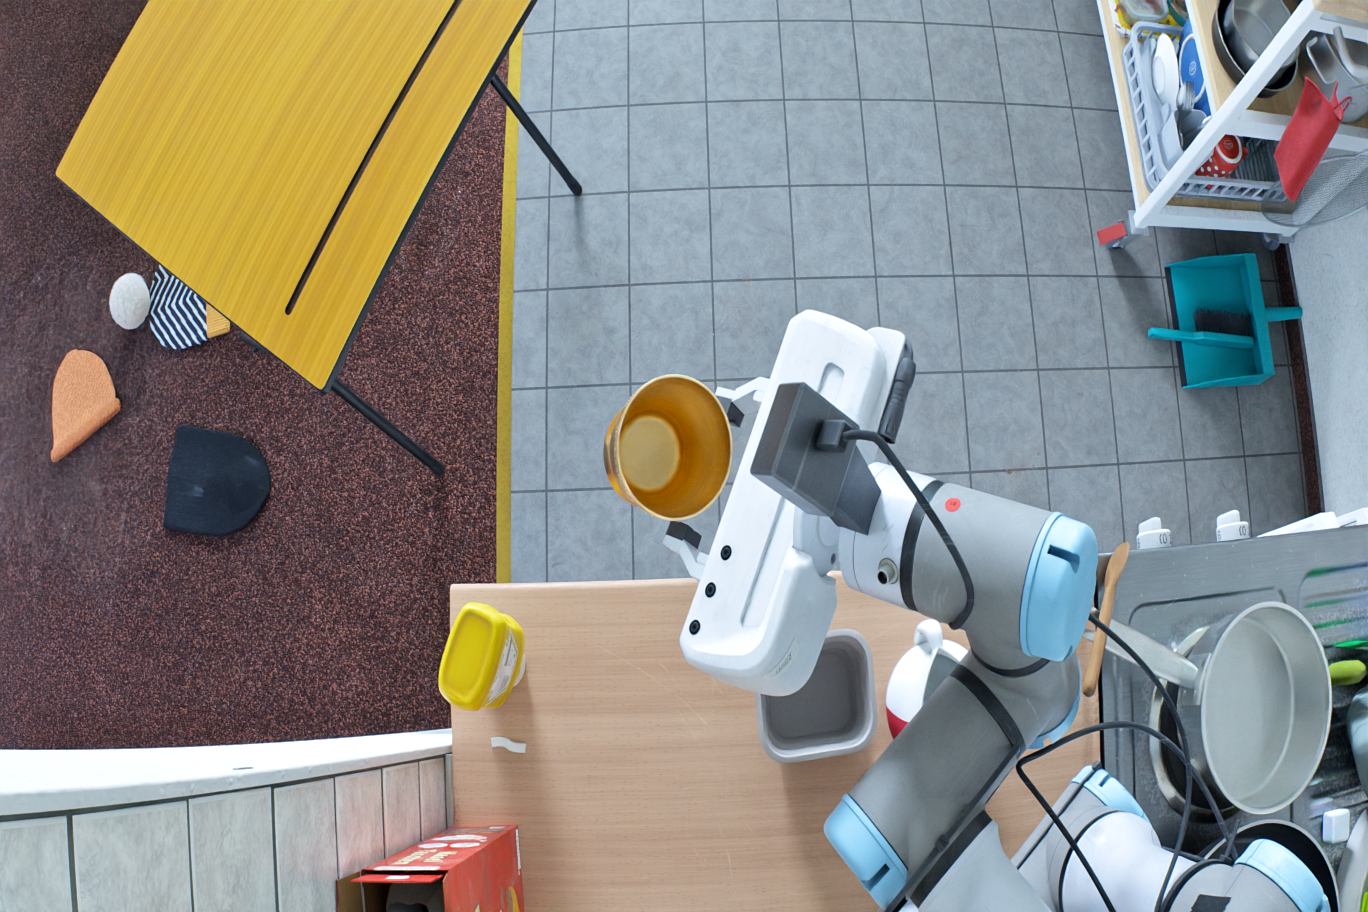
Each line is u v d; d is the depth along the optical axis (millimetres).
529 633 884
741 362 1858
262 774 473
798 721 865
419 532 1802
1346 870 815
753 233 1906
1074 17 2005
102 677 1745
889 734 865
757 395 627
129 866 331
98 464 1829
